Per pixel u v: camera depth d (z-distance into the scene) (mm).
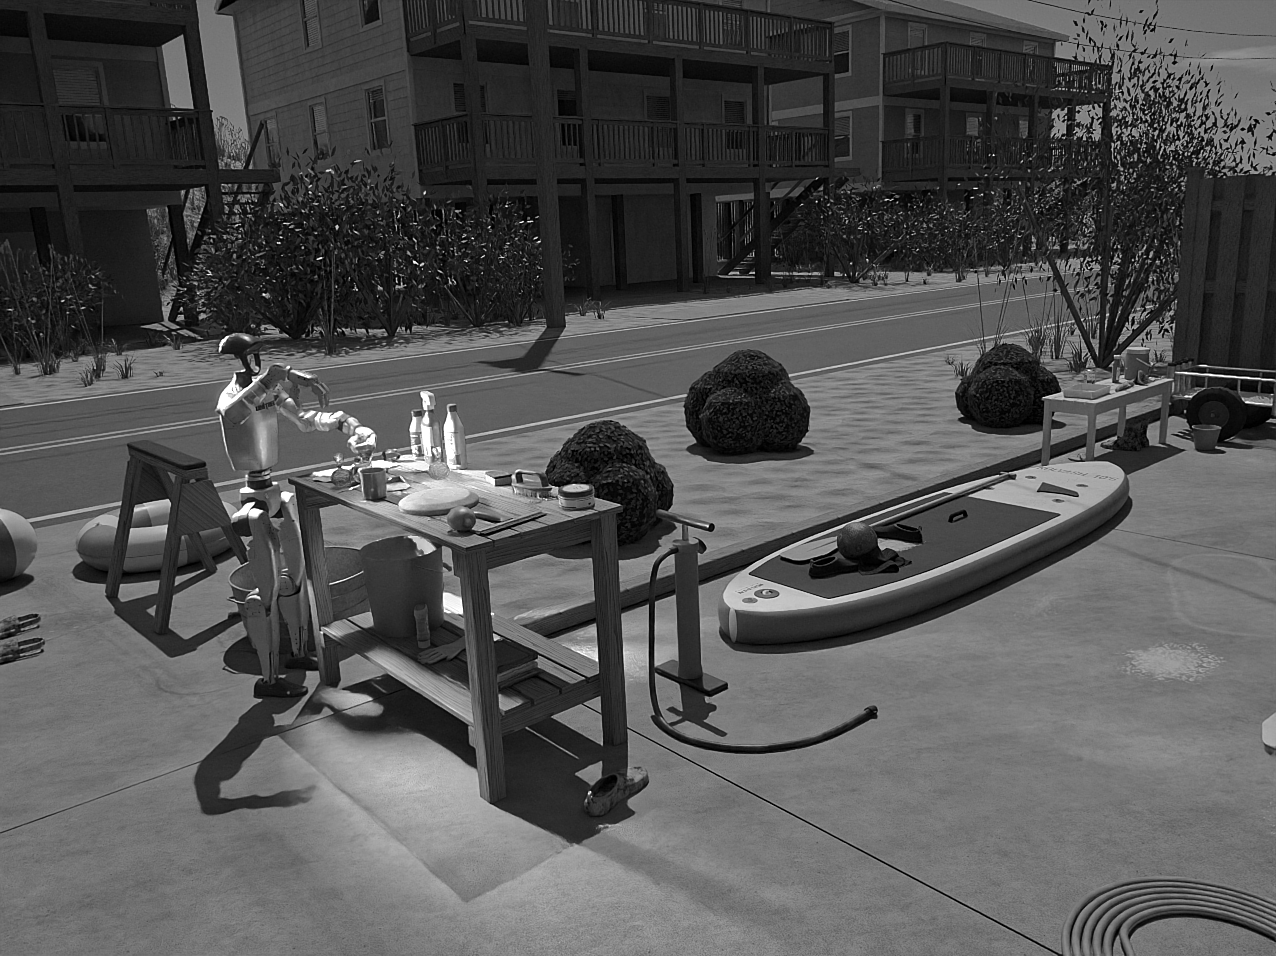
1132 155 9418
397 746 3327
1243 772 2960
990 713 3373
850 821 2805
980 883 2522
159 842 2848
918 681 3627
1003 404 7634
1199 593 4328
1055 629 4023
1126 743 3148
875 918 2413
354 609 4199
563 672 3264
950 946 2310
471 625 2841
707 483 6522
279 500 3716
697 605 3628
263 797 3056
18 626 4453
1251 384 7297
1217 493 5797
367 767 3203
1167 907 2379
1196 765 3008
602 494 5189
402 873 2662
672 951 2333
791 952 2313
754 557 4954
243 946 2412
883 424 8124
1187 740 3150
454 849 2756
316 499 3630
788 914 2440
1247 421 7364
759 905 2477
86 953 2411
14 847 2855
